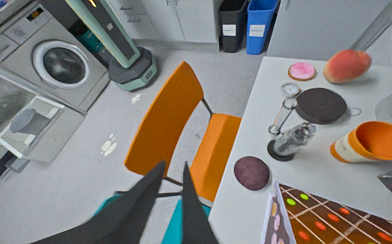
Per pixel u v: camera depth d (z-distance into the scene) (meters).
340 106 0.322
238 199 0.315
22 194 1.385
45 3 1.503
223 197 0.323
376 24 0.877
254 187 0.303
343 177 0.288
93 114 1.636
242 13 1.210
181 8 1.259
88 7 0.973
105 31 1.113
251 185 0.304
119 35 1.208
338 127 0.329
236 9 1.395
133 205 0.072
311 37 1.038
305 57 1.180
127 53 1.329
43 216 1.230
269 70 0.441
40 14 1.142
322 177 0.296
